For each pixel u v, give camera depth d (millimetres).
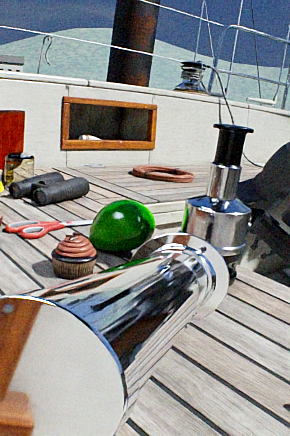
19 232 675
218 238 516
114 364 136
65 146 1339
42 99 1245
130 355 147
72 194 897
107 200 954
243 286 566
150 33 2789
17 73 1166
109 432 136
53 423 142
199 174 1481
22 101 1202
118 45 2792
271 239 1169
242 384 352
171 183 1246
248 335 438
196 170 1564
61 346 140
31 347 144
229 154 503
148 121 1579
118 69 2846
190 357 388
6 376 147
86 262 516
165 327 210
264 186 837
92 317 145
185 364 375
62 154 1350
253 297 534
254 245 1206
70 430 140
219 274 425
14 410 146
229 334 437
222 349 406
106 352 136
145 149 1590
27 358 144
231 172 509
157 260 314
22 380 145
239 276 600
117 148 1487
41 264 561
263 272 1566
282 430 297
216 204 513
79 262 510
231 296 534
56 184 867
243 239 540
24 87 1193
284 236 1145
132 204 599
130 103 1469
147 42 2801
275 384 355
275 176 804
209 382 351
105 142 1443
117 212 586
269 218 1170
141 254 445
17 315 145
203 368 373
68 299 150
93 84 1354
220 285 425
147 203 985
